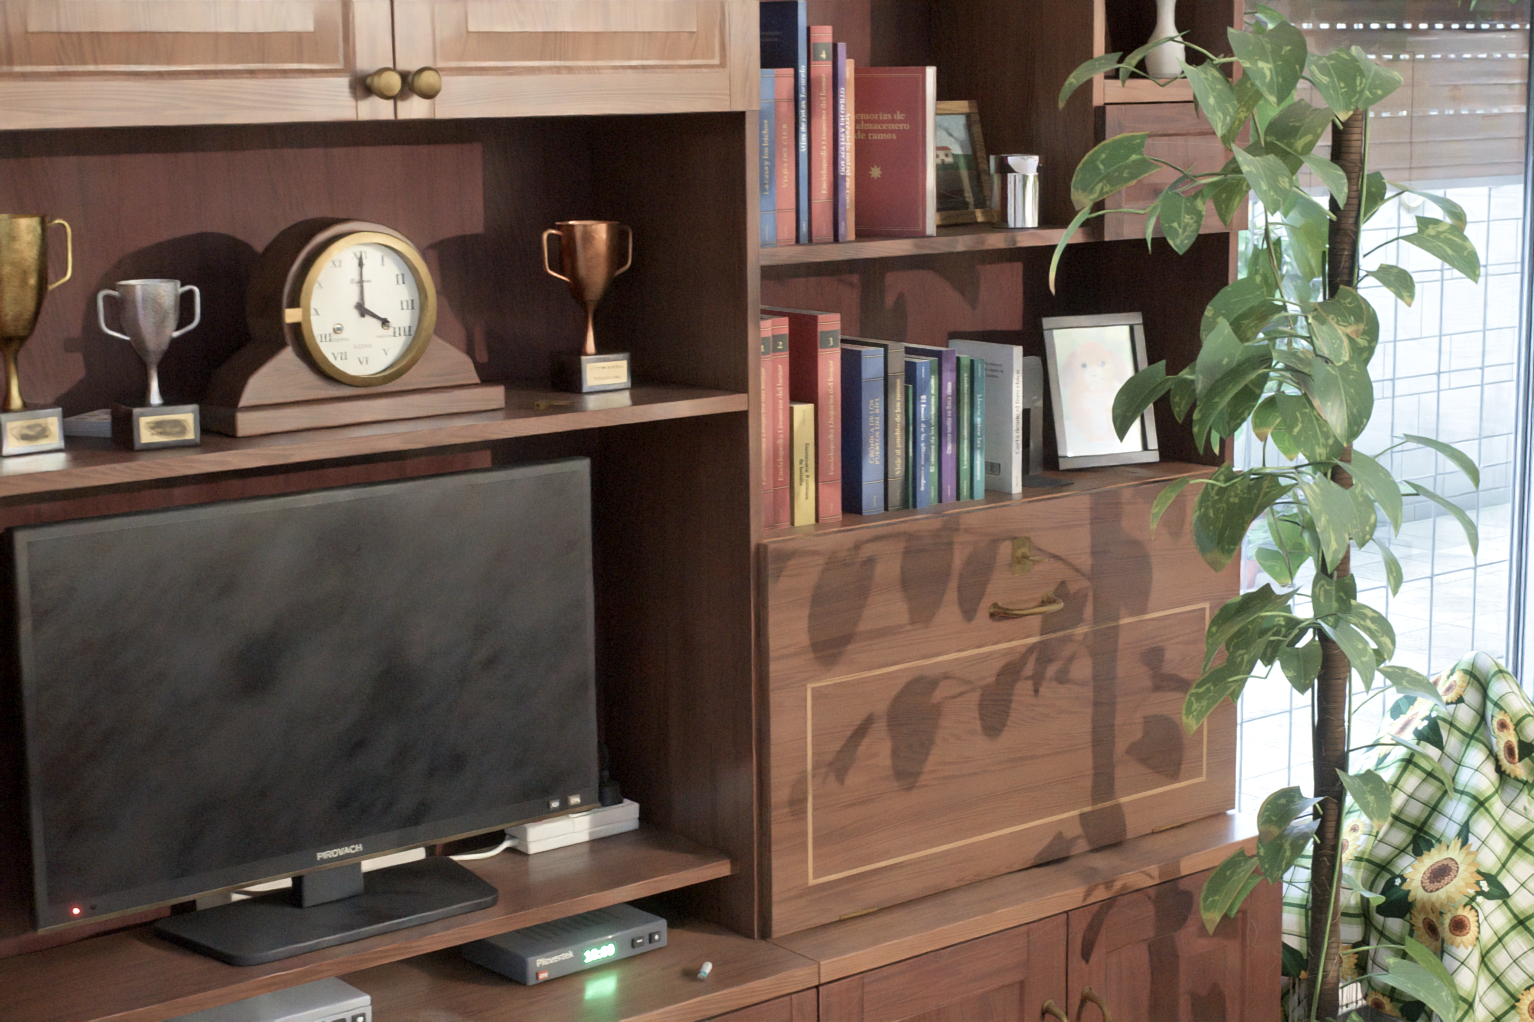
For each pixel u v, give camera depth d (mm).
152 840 2801
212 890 2854
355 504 2907
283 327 2776
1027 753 3405
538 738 3107
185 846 2827
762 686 3121
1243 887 3438
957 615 3292
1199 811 3640
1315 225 3619
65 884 2743
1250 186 3129
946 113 3426
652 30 2880
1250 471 2938
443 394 2883
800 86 3094
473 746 3049
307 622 2887
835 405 3198
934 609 3265
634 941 3098
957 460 3351
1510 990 3573
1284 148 3065
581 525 3107
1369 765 3806
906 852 3288
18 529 2662
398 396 2848
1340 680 3293
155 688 2780
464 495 2997
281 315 2773
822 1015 3109
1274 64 2849
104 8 2474
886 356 3253
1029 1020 3341
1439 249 3162
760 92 3044
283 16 2593
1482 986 3578
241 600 2832
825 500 3208
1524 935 3581
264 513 2836
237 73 2572
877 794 3244
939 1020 3245
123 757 2767
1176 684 3575
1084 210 2874
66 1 2449
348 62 2649
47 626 2693
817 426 3190
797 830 3167
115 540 2729
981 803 3363
